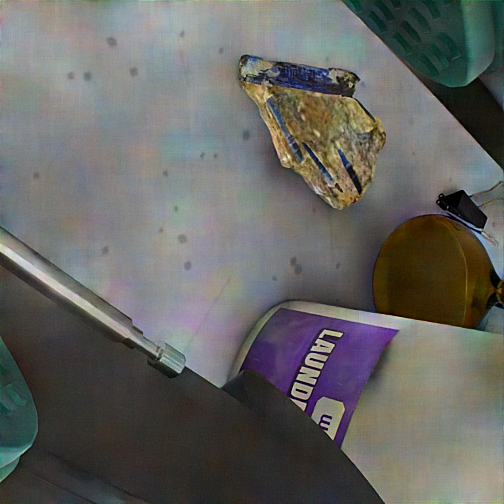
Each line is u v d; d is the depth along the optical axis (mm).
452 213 486
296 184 417
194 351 383
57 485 109
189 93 372
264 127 401
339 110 414
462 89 528
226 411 172
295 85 394
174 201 371
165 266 370
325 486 187
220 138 385
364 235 452
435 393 294
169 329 374
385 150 459
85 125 340
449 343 309
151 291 366
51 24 325
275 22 402
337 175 417
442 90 541
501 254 541
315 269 429
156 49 359
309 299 428
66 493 109
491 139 574
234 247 395
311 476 184
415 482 281
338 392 331
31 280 133
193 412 159
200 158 378
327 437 211
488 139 577
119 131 350
